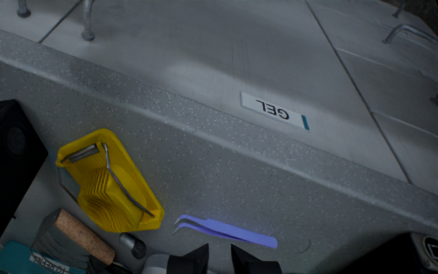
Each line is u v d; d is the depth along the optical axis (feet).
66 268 1.661
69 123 0.707
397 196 0.597
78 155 0.746
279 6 1.564
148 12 1.126
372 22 1.773
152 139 0.652
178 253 1.077
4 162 0.650
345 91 1.052
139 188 0.790
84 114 0.664
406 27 1.453
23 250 1.695
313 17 1.569
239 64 1.005
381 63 1.330
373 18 1.843
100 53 0.857
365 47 1.428
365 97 1.055
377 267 0.667
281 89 0.955
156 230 0.991
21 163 0.707
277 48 1.175
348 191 0.580
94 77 0.639
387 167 0.795
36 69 0.617
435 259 0.556
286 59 1.123
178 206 0.829
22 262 1.640
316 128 0.847
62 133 0.748
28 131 0.732
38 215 1.269
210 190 0.723
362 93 1.072
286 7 1.581
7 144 0.659
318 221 0.676
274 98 0.906
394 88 1.170
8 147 0.662
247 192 0.682
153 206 0.839
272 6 1.536
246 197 0.697
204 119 0.625
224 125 0.627
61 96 0.644
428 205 0.601
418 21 2.138
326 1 1.863
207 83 0.875
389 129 0.938
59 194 1.032
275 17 1.427
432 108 1.132
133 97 0.622
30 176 0.742
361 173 0.622
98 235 1.206
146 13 1.115
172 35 1.038
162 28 1.058
